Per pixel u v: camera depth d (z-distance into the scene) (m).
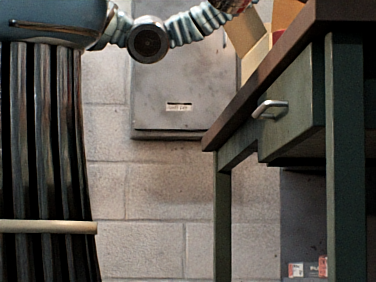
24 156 1.903
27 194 1.898
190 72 3.797
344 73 1.436
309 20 1.439
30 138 1.933
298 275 3.563
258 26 2.645
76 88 1.977
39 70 1.930
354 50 1.440
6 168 1.911
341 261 1.408
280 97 1.763
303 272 3.461
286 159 2.021
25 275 1.882
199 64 3.803
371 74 1.490
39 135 1.918
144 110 3.770
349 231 1.413
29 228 1.887
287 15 2.585
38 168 1.911
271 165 2.018
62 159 1.933
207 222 3.874
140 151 3.879
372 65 1.491
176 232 3.859
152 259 3.841
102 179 3.858
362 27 1.443
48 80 1.935
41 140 1.918
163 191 3.870
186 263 3.850
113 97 3.892
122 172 3.866
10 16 1.887
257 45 2.730
